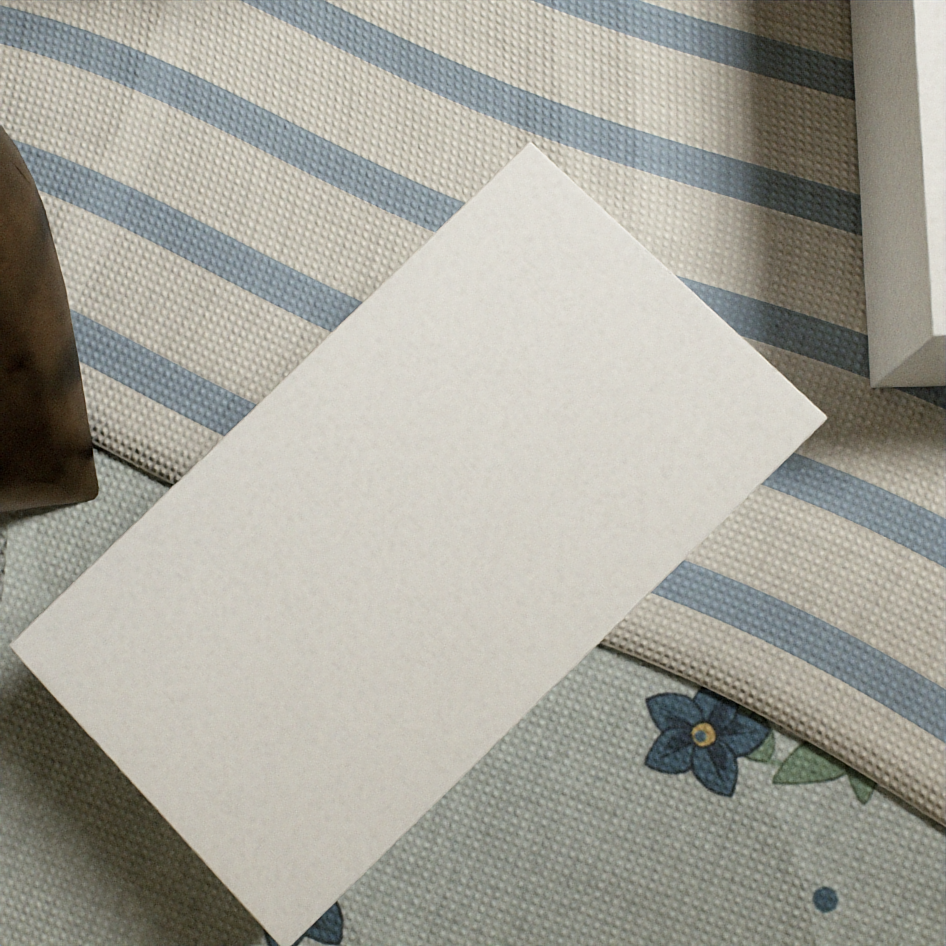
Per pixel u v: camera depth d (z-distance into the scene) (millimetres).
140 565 145
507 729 140
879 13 162
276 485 145
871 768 163
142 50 188
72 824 172
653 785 167
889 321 160
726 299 175
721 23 181
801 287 174
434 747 140
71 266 183
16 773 174
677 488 141
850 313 173
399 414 145
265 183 183
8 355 157
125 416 179
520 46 183
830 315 173
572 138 181
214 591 144
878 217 165
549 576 141
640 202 178
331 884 139
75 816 173
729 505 140
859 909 162
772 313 174
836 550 168
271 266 181
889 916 162
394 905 167
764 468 141
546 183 147
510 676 140
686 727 168
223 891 169
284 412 146
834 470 170
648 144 179
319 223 182
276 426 146
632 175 179
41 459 168
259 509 145
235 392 178
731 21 181
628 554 141
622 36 182
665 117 180
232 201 183
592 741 168
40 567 178
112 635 145
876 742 164
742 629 167
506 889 166
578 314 145
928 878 162
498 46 184
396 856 168
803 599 167
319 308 180
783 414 141
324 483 145
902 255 153
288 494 145
